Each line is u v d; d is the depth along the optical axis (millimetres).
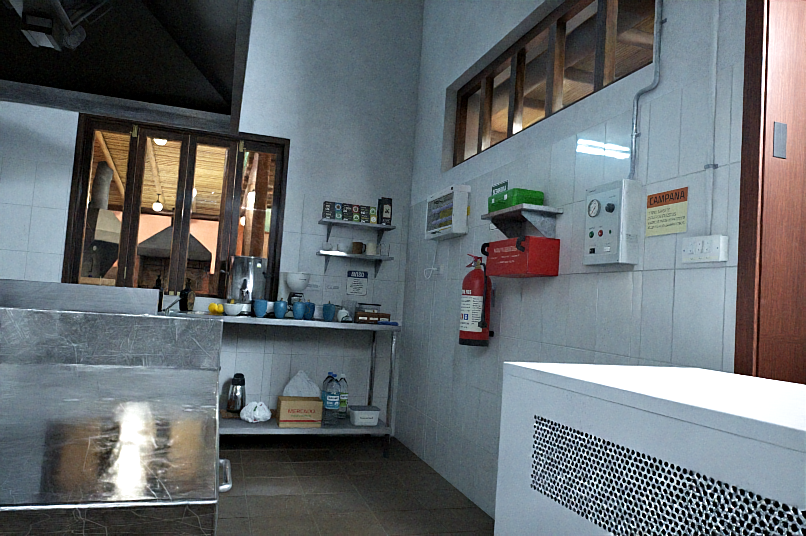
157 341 1106
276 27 4433
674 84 1976
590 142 2405
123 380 934
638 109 2136
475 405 3231
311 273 4438
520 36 3271
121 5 2349
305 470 3532
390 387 3970
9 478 445
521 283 2855
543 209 2525
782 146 1630
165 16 2332
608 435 1035
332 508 2924
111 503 412
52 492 422
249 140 4378
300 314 3859
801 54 1669
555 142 2672
